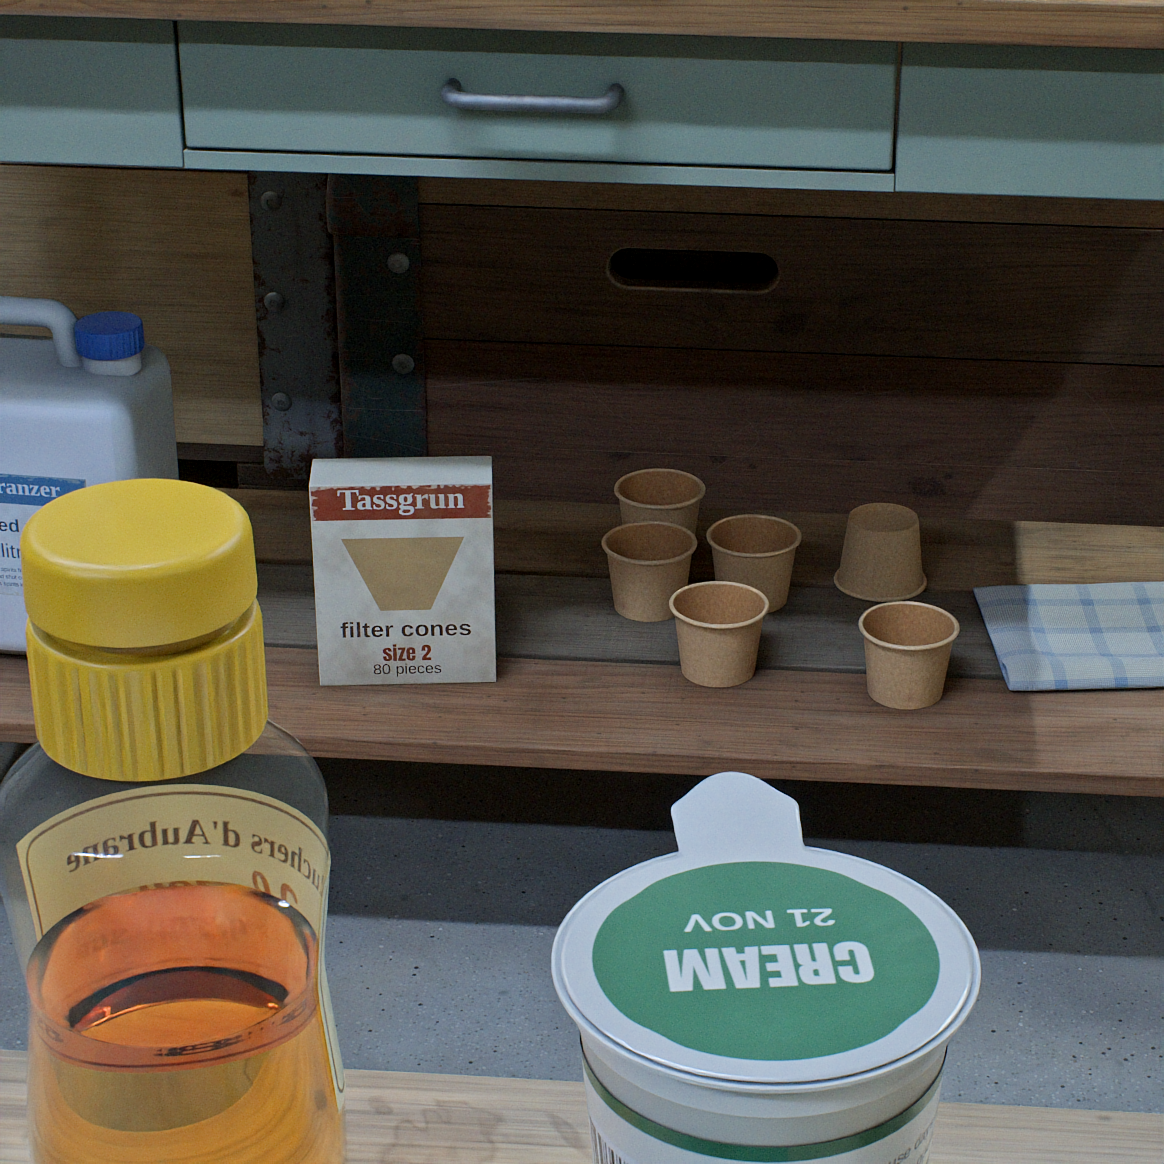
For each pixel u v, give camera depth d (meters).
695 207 2.326
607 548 2.102
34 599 0.444
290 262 2.513
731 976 0.467
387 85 1.678
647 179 1.694
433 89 1.677
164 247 2.520
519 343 2.396
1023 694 2.020
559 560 2.212
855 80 1.654
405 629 2.003
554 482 2.455
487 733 1.961
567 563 2.207
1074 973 2.087
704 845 0.503
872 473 2.426
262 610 2.129
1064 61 1.640
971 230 2.316
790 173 1.686
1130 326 2.344
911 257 2.331
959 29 1.592
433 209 2.345
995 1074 1.973
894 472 2.424
